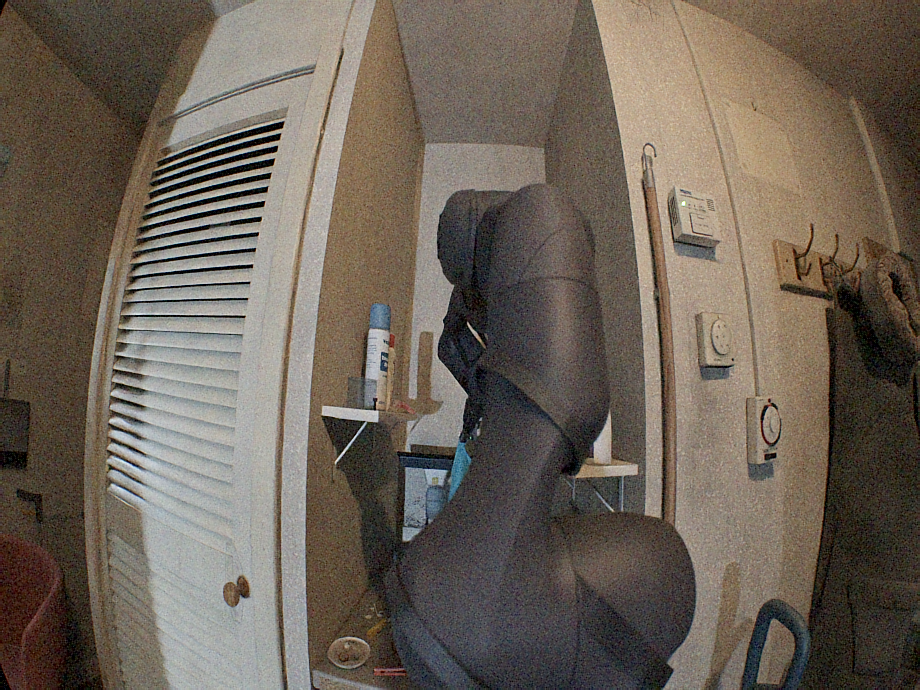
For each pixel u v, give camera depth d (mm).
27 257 552
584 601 167
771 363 526
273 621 456
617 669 157
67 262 772
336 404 665
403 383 1300
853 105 644
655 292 548
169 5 639
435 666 154
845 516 373
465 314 592
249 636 465
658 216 552
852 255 561
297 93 658
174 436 545
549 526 193
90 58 621
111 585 471
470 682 151
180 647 461
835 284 473
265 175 833
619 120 624
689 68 657
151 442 547
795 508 471
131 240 624
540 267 239
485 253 319
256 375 548
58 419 727
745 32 699
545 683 158
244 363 553
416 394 1291
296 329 568
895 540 241
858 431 378
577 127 920
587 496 799
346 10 699
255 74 661
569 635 160
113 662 426
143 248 618
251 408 538
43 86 477
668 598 168
